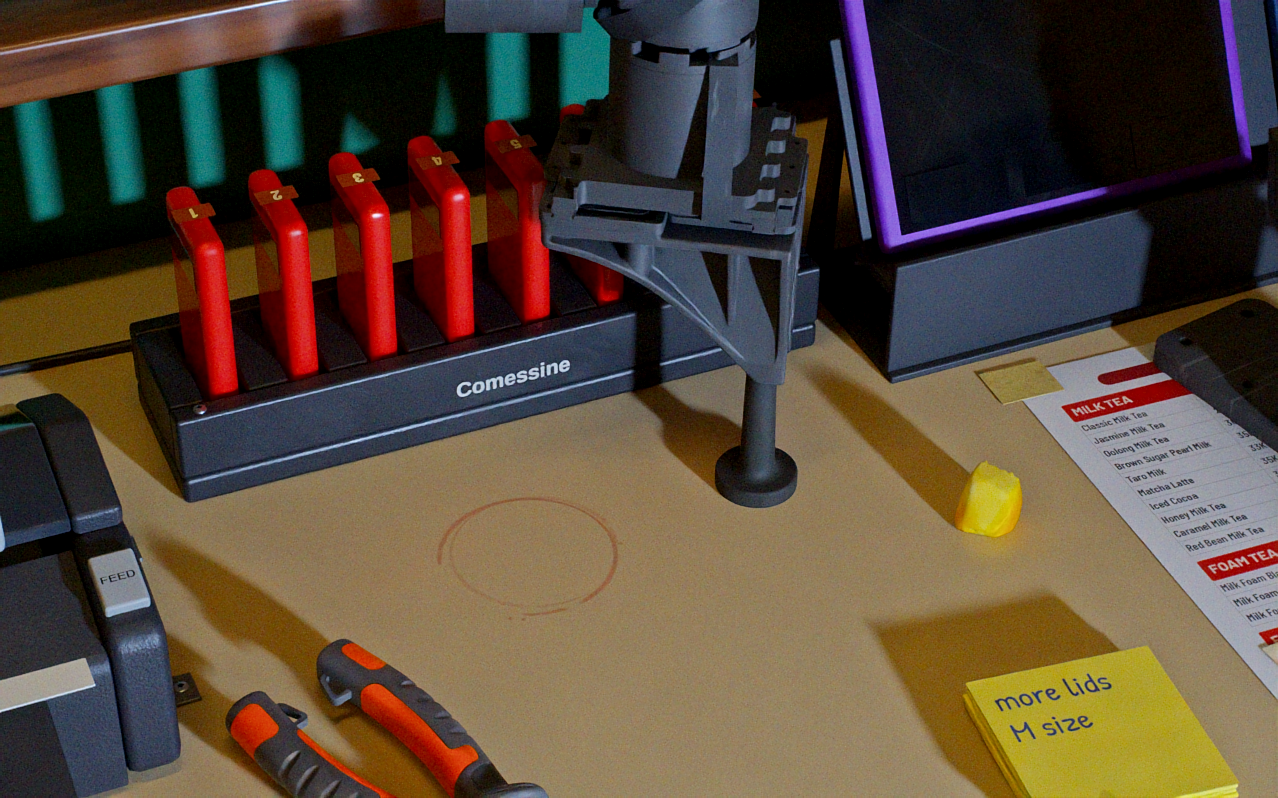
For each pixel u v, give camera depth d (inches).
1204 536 41.81
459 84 49.63
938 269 44.20
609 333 43.83
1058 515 42.24
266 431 41.98
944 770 37.45
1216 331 45.83
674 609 40.25
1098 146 45.78
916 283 44.17
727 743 37.85
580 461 43.28
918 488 42.78
